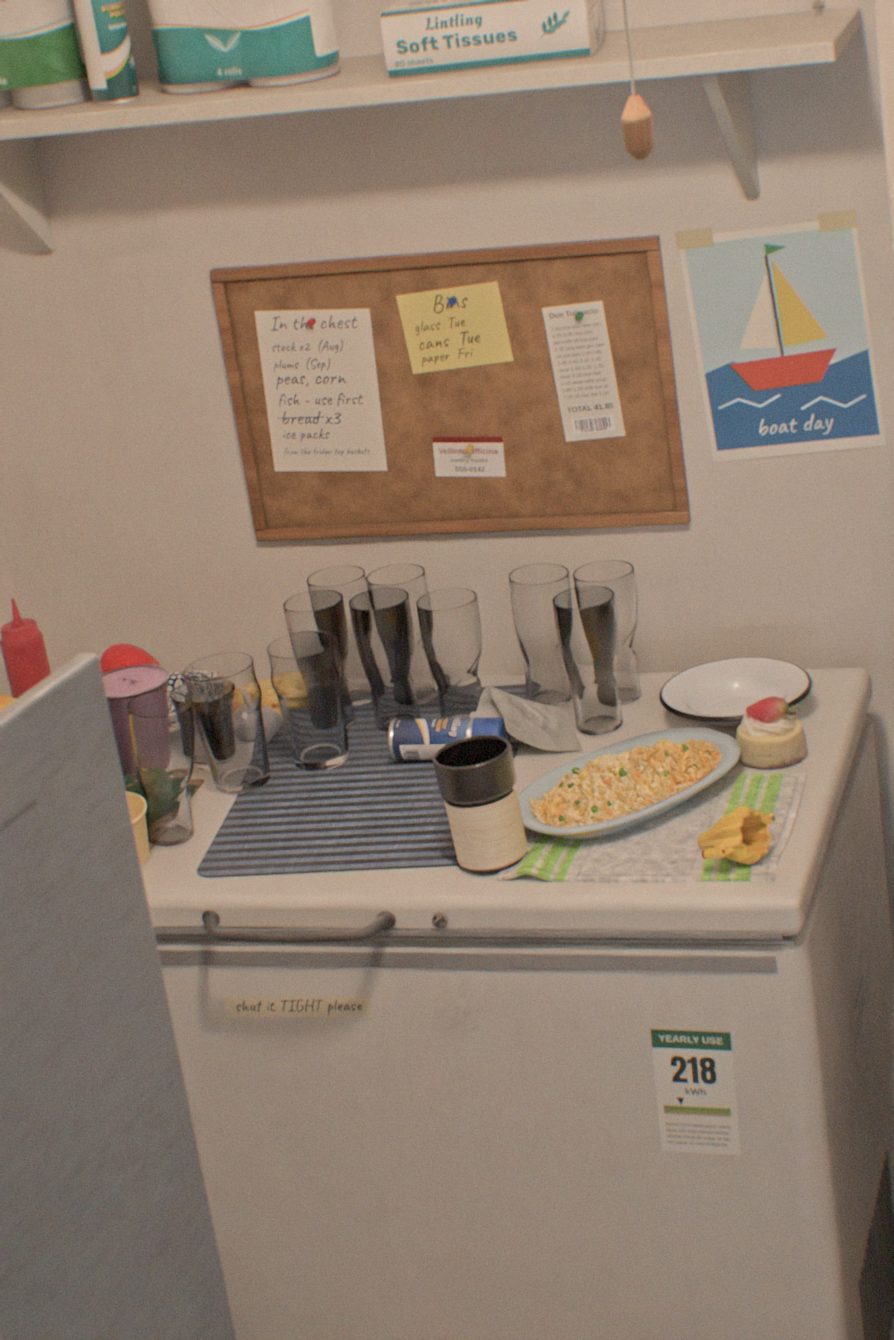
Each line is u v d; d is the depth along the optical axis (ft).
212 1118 9.603
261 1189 9.669
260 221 10.527
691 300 10.159
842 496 10.311
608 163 10.043
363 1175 9.516
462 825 8.996
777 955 8.693
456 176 10.229
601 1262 9.378
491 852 9.005
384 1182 9.503
